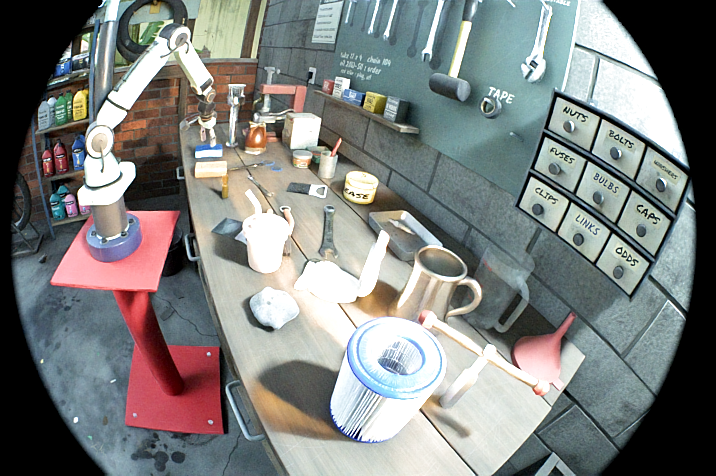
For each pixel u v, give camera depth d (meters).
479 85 0.655
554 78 0.482
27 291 1.034
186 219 2.089
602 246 0.374
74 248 0.572
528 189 0.486
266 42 1.911
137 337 0.771
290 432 0.324
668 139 0.300
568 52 0.430
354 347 0.298
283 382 0.386
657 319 0.356
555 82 0.484
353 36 1.033
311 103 1.433
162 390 0.981
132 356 1.089
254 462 0.883
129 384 0.955
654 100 0.303
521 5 0.476
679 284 0.311
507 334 0.538
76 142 1.335
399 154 0.982
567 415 0.542
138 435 0.792
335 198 0.877
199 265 1.423
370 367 0.279
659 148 0.251
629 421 0.374
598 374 0.480
